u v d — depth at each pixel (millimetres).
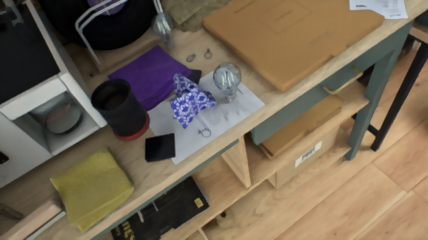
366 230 1347
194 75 768
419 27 978
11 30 690
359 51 757
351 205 1416
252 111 691
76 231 594
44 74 585
